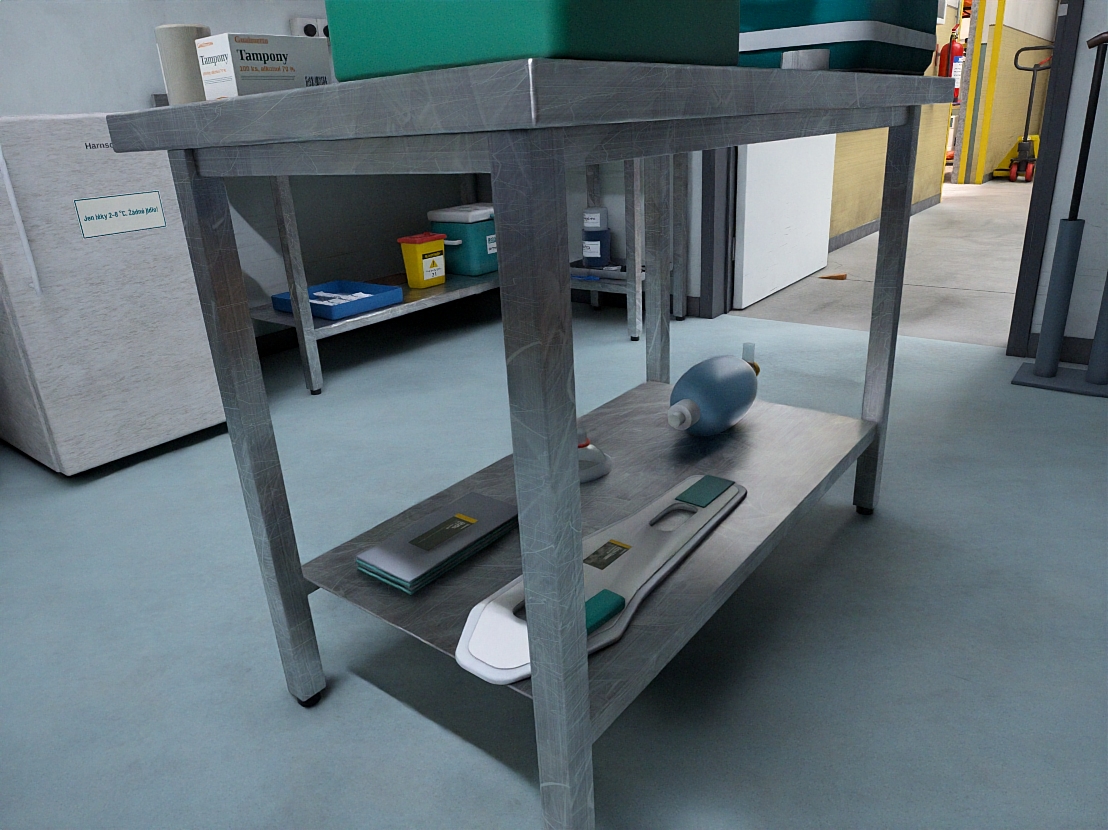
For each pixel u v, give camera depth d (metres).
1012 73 7.498
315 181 2.886
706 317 3.015
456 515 1.128
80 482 1.865
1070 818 0.846
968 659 1.102
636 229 2.620
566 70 0.475
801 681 1.081
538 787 0.934
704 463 1.300
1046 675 1.061
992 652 1.113
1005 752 0.939
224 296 0.868
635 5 0.538
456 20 0.509
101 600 1.371
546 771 0.749
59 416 1.757
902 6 1.014
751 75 0.671
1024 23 7.547
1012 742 0.953
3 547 1.575
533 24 0.478
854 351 2.513
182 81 0.779
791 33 0.960
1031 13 7.755
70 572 1.468
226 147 0.764
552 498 0.621
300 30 2.668
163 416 1.952
